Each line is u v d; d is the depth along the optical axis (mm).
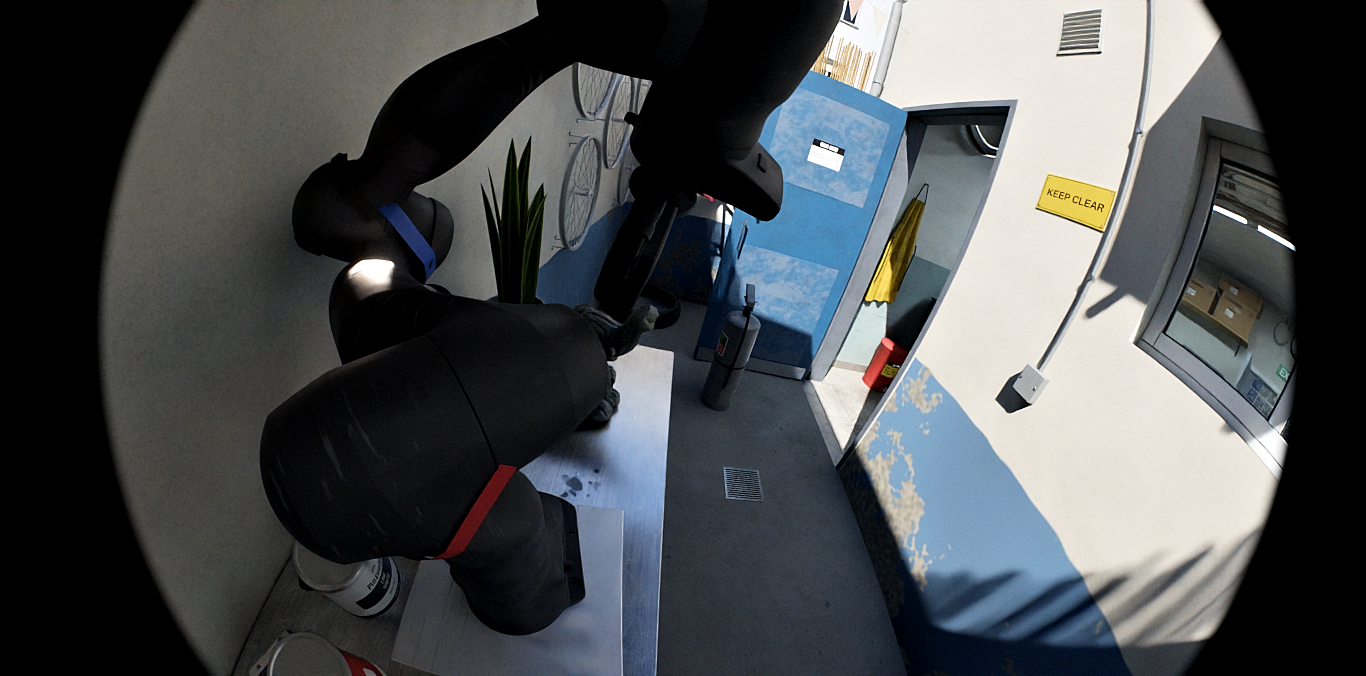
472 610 286
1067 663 310
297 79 165
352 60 231
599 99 1376
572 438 606
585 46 148
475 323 191
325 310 322
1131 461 406
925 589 947
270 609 134
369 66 263
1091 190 598
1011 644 510
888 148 1762
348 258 269
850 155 1801
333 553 86
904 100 1668
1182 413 289
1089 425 564
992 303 1024
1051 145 736
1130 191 460
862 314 2690
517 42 231
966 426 1043
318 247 230
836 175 1866
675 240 3077
